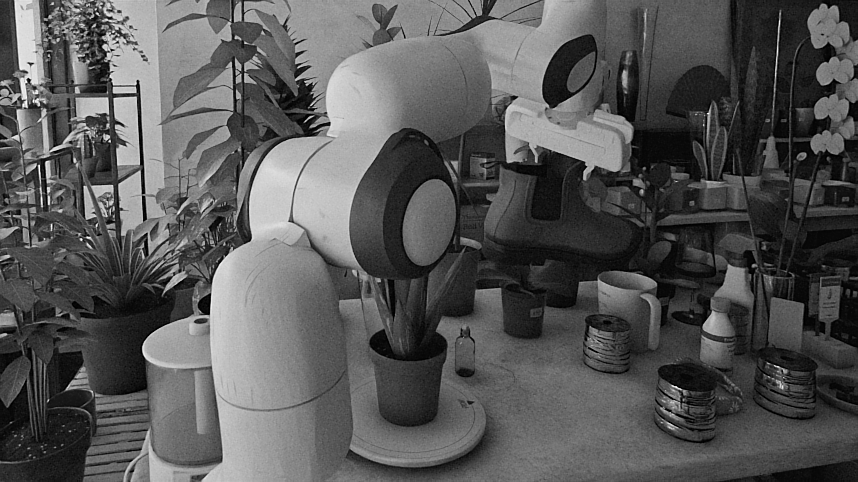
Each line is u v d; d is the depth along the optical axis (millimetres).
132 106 3181
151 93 3193
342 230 422
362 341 1253
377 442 852
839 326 1226
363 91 473
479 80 542
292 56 984
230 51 998
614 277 1285
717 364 1084
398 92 472
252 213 488
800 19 3552
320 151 467
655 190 1510
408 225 403
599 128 824
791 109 1492
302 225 449
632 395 1027
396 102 471
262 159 505
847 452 903
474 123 569
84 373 1539
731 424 938
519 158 2786
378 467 835
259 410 413
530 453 866
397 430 881
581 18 720
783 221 1452
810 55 3564
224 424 436
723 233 2451
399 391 879
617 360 1101
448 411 933
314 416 422
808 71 3560
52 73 3043
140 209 3250
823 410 977
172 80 2896
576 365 1140
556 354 1187
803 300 1315
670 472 840
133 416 1334
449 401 962
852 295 1407
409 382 873
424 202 410
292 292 407
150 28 3155
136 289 1429
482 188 3267
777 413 963
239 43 982
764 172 3046
